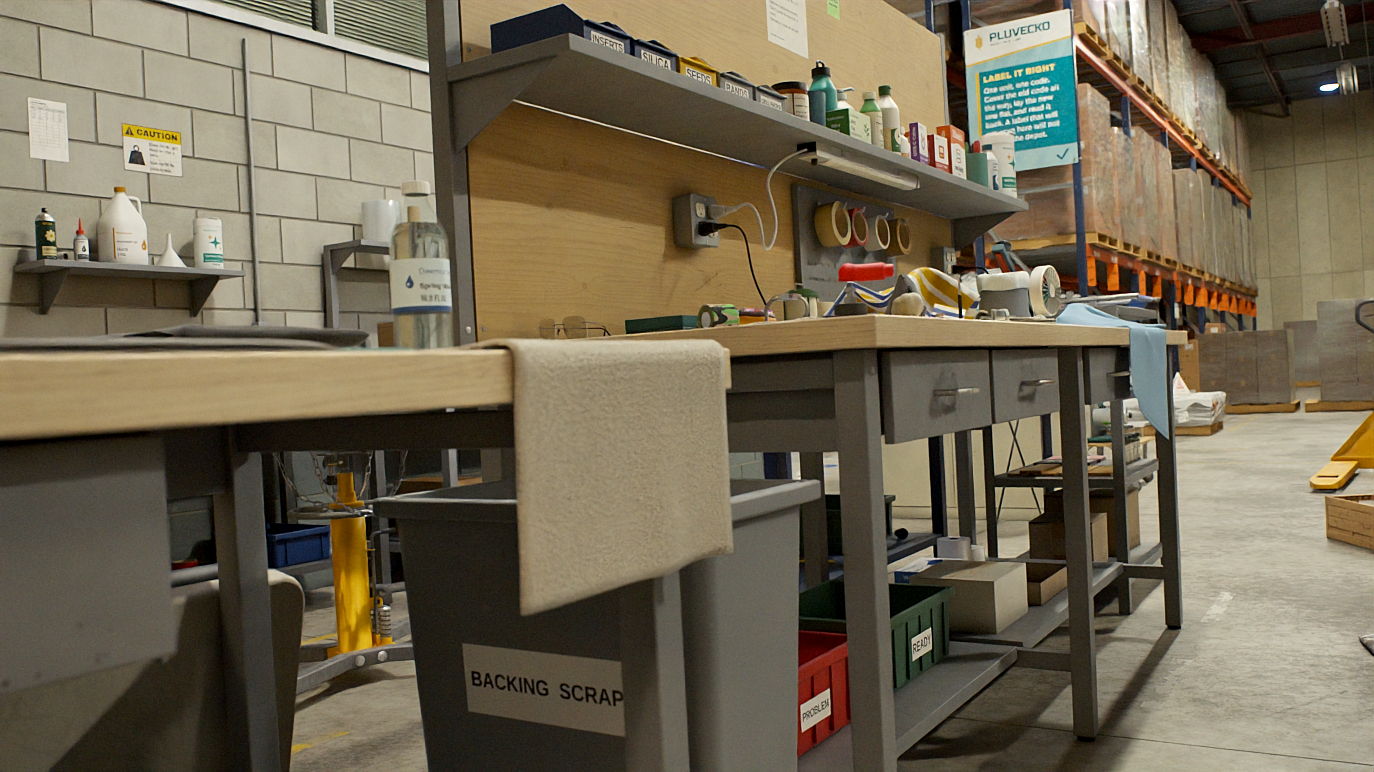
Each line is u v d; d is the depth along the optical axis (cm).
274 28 480.2
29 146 392.8
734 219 251.8
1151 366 282.4
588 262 206.2
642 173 222.0
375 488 437.5
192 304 444.8
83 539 58.6
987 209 355.6
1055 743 241.0
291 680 154.9
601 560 90.3
